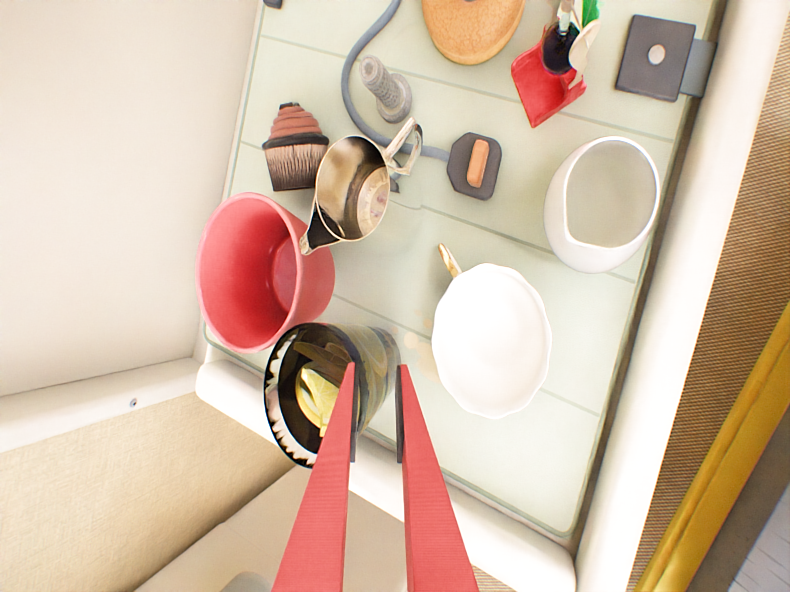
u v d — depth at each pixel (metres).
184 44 0.425
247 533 0.669
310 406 0.285
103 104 0.364
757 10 0.283
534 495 0.358
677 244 0.302
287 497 0.784
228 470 0.699
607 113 0.339
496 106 0.366
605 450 0.343
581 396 0.346
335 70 0.414
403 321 0.394
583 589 0.323
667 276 0.305
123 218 0.406
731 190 0.289
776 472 0.741
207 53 0.454
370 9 0.402
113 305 0.418
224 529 0.660
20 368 0.350
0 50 0.291
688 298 0.296
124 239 0.413
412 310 0.391
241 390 0.420
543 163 0.354
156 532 0.568
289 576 0.111
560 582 0.325
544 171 0.354
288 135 0.366
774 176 0.967
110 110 0.371
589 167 0.334
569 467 0.350
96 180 0.374
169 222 0.458
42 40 0.312
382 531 0.792
